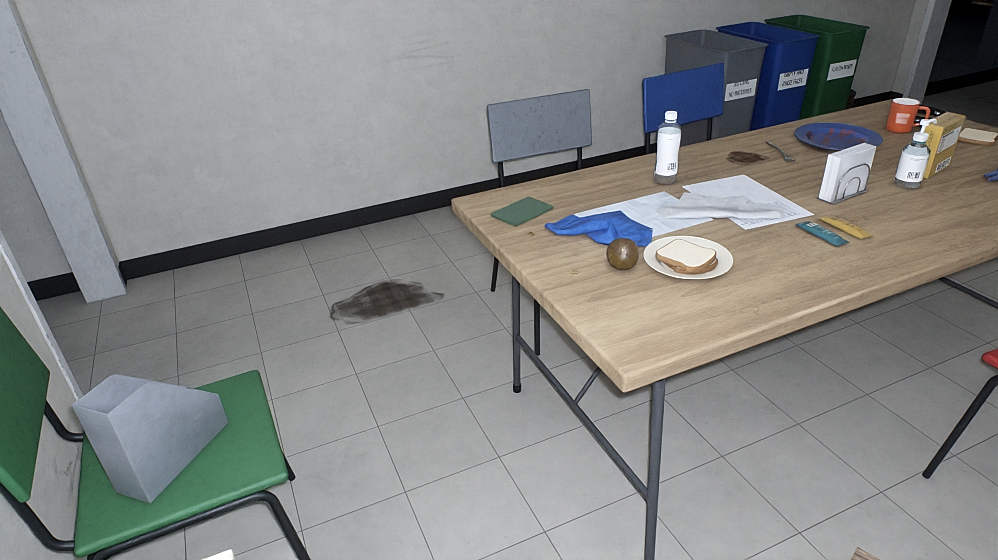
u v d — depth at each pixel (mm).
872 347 2401
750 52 3338
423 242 3279
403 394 2309
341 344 2580
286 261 3181
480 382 2344
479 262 3079
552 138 2532
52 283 2974
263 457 1466
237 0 2761
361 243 3303
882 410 2125
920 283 1466
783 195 1808
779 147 2114
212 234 3173
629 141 3944
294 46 2935
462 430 2143
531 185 1952
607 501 1872
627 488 1908
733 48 3582
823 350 2401
